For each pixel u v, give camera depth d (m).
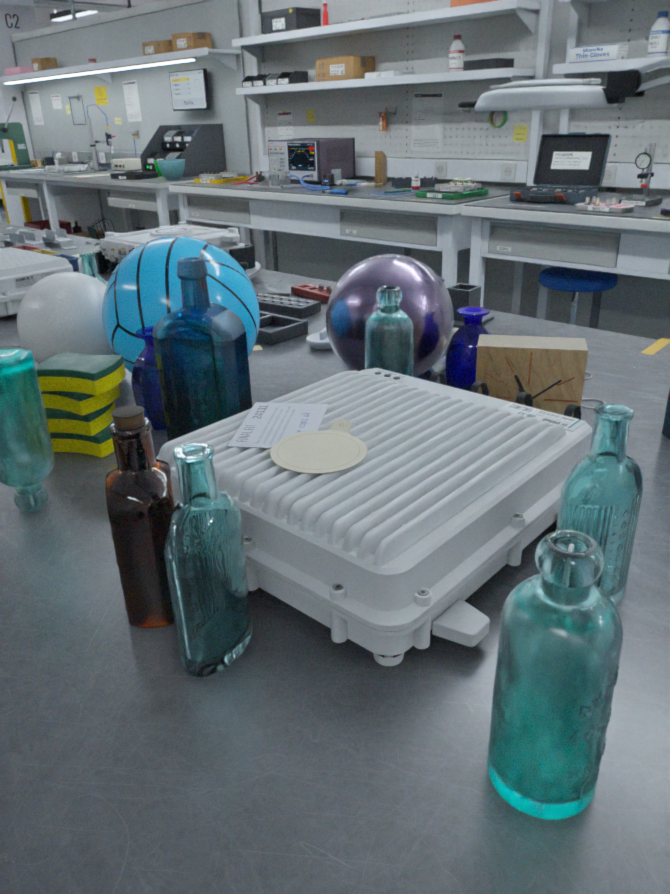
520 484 0.584
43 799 0.420
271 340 1.231
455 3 3.293
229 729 0.464
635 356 1.124
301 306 1.393
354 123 4.179
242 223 4.094
